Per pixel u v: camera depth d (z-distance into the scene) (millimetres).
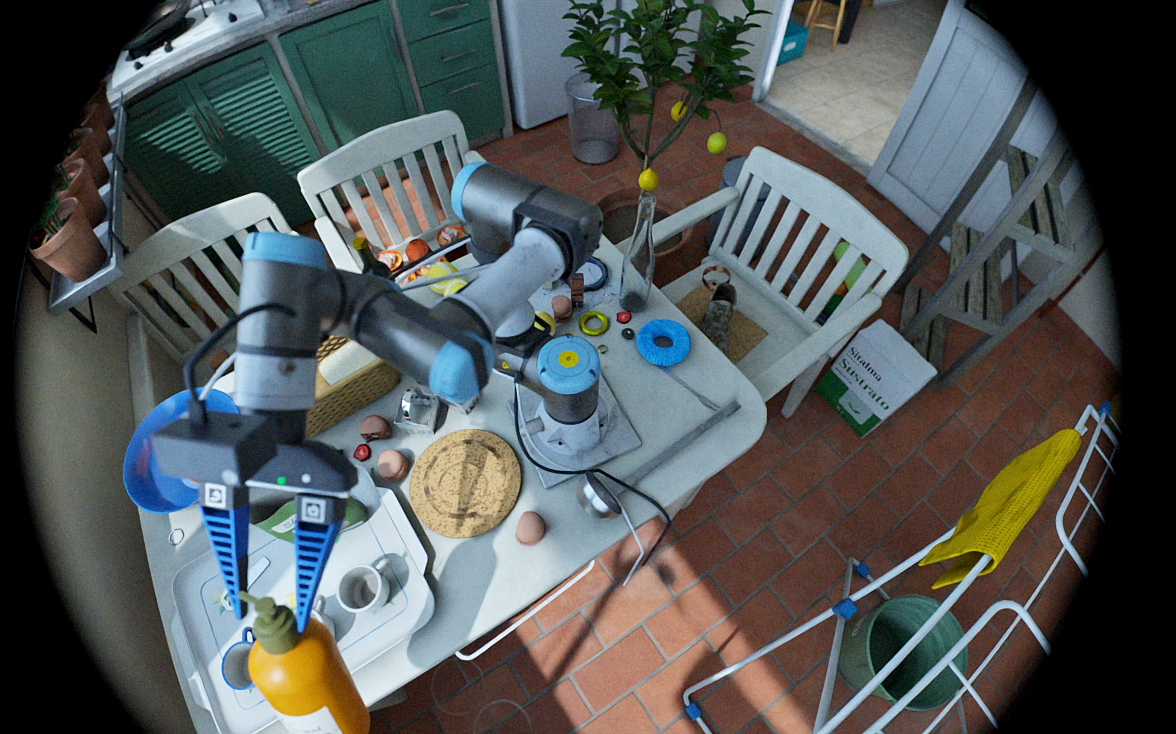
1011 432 1587
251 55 1586
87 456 819
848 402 1576
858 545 1423
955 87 1685
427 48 1947
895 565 1387
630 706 1232
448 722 1221
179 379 1399
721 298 1345
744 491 1529
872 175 2244
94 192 976
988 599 1307
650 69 1226
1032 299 1228
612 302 996
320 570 390
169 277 1703
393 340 409
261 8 1619
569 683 1267
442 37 1945
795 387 1471
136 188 1672
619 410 855
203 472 297
